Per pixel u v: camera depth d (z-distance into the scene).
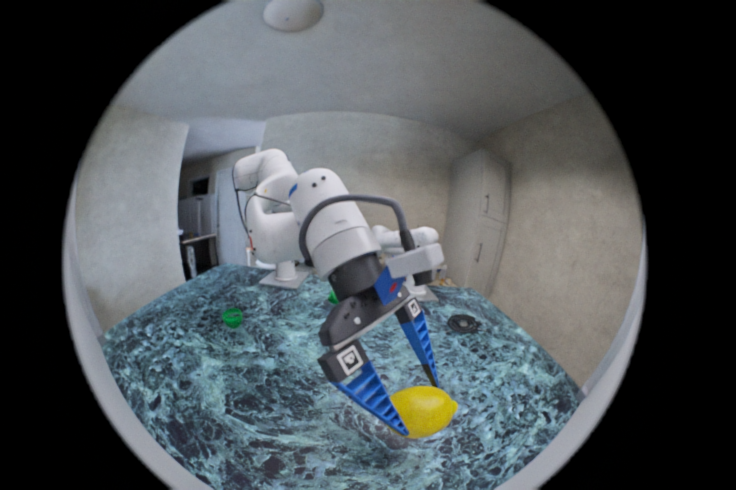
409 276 0.752
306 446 0.146
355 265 0.151
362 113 1.307
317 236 0.156
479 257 1.130
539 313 0.622
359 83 0.827
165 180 0.855
